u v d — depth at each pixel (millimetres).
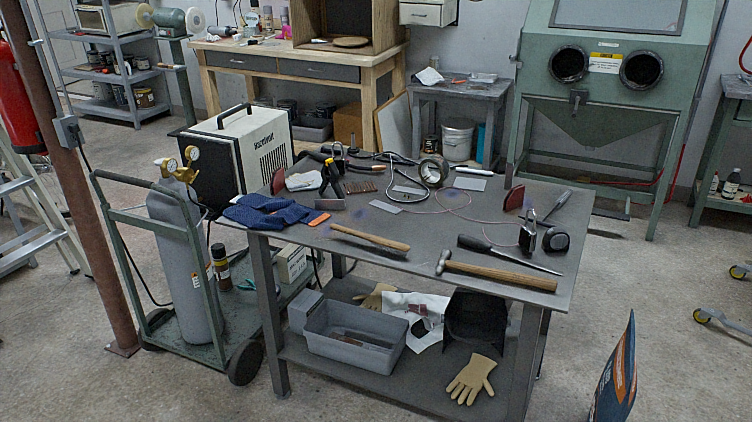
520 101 3048
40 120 1846
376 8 3273
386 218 1695
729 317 2534
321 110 4133
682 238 3137
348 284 2382
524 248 1509
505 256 1486
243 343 2146
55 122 1838
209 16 4439
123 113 4859
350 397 2149
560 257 1494
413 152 3770
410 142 4073
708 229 3220
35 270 2944
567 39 2789
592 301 2650
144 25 4333
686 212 3401
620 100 2820
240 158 2066
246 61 3748
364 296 2277
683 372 2240
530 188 1862
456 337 1833
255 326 2329
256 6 3998
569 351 2355
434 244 1560
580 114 3013
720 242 3095
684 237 3146
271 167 2276
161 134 4717
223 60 3835
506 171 1826
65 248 2834
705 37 2557
